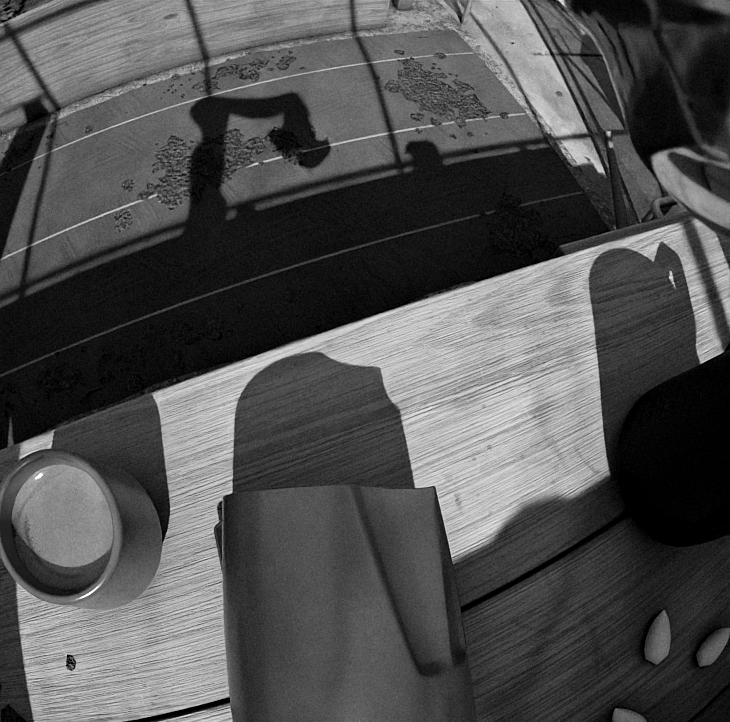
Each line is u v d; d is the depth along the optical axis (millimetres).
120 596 178
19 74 1084
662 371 288
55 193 1178
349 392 259
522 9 1763
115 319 1085
